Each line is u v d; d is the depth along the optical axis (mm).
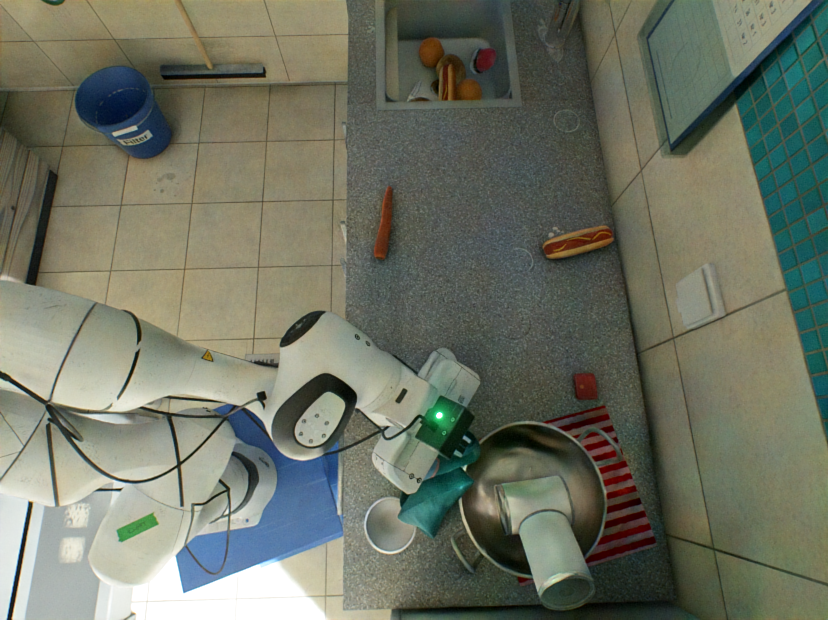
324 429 567
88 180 2029
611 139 1018
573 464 830
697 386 742
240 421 1038
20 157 1822
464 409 602
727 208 663
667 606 801
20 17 1822
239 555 963
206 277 1905
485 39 1310
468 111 1079
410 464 659
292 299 1880
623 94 959
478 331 932
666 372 829
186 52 2000
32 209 1875
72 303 469
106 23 1857
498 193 1019
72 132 2097
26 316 438
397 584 807
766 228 593
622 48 958
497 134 1061
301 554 1619
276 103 2141
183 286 1894
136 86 1958
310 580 1596
